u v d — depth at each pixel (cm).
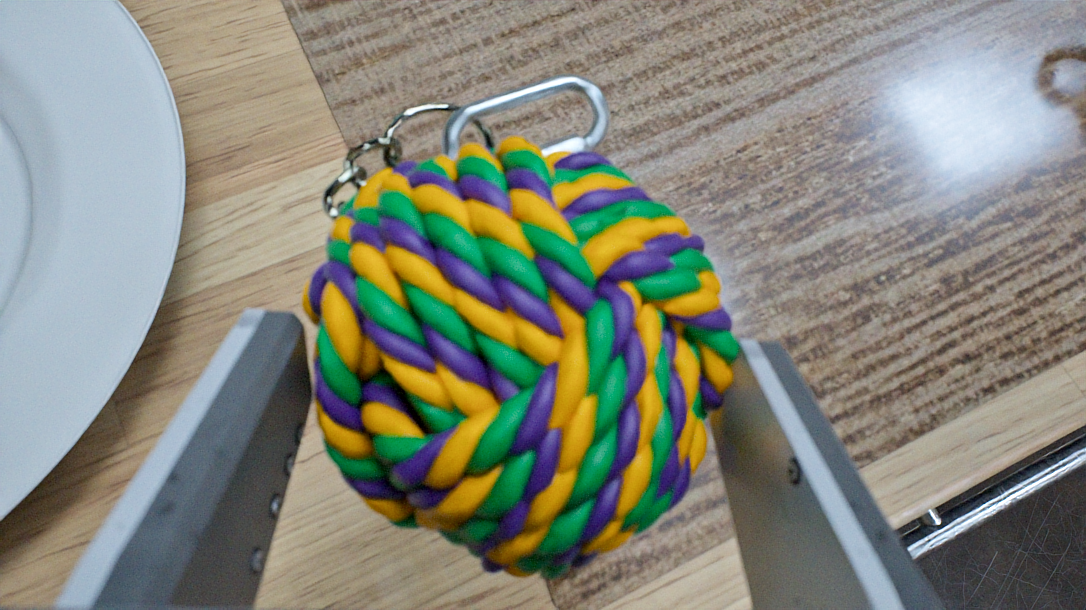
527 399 9.5
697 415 11.4
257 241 25.3
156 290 21.9
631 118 28.1
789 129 28.4
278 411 10.3
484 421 9.5
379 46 28.4
